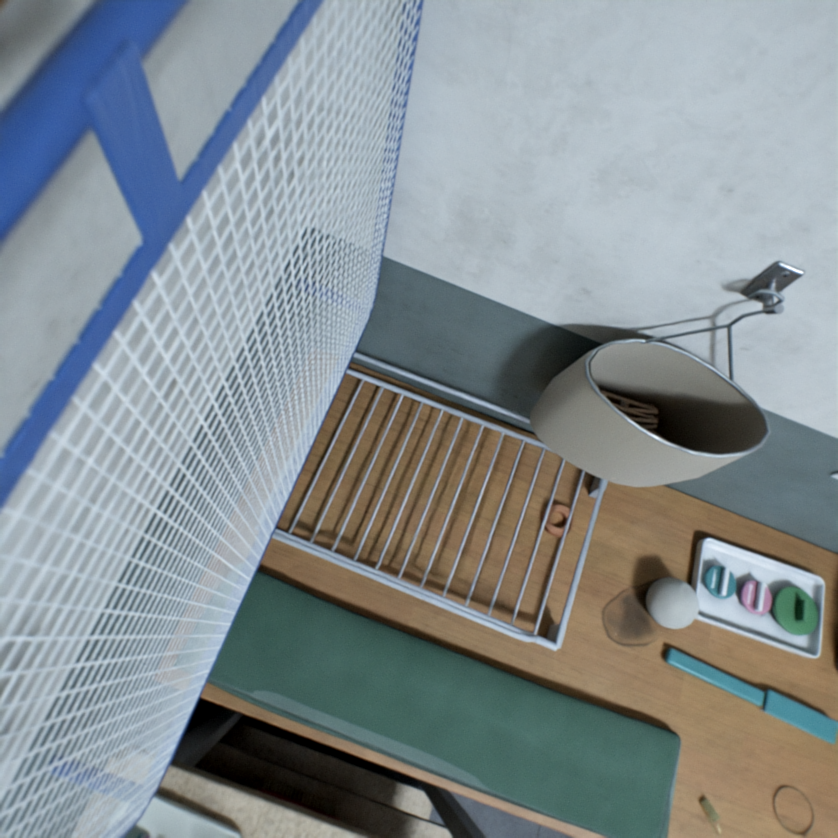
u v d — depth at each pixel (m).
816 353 0.574
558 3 0.373
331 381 0.635
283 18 0.418
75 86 0.126
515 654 0.843
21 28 0.218
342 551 0.852
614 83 0.406
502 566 0.881
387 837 1.158
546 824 0.780
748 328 0.575
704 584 0.918
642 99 0.409
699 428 0.724
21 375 0.292
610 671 0.856
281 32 0.206
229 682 0.763
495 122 0.466
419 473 0.907
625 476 0.719
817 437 0.700
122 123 0.140
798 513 0.895
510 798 0.774
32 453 0.157
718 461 0.615
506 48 0.410
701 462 0.619
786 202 0.442
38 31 0.226
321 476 0.882
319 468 0.875
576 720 0.798
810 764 0.858
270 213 0.540
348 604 0.830
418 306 0.740
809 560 0.962
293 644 0.781
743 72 0.372
